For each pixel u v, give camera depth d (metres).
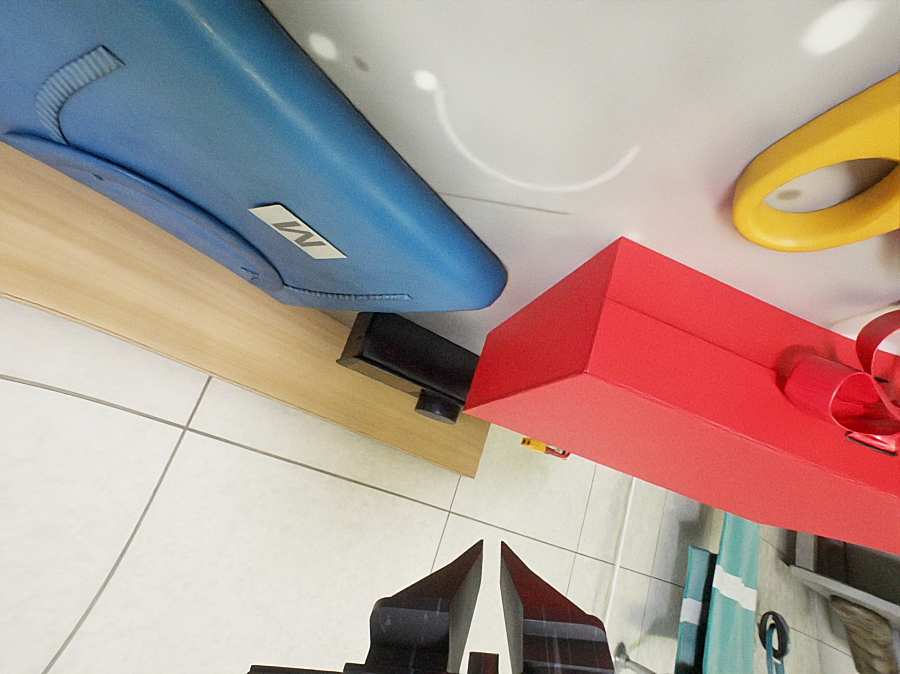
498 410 0.276
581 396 0.197
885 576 1.904
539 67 0.132
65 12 0.138
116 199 0.251
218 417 0.383
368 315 0.360
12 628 0.315
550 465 0.704
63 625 0.327
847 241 0.139
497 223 0.207
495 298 0.227
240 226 0.227
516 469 0.648
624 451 0.269
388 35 0.138
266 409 0.409
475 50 0.133
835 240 0.139
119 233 0.317
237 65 0.133
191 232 0.260
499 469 0.624
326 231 0.199
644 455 0.262
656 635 0.975
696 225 0.169
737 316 0.193
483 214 0.204
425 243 0.192
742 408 0.182
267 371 0.386
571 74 0.131
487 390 0.283
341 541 0.463
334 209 0.179
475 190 0.191
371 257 0.209
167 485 0.359
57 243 0.297
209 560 0.380
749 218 0.142
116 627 0.343
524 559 0.664
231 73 0.134
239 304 0.370
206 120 0.156
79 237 0.304
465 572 0.209
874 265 0.163
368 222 0.181
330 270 0.238
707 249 0.180
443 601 0.181
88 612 0.333
